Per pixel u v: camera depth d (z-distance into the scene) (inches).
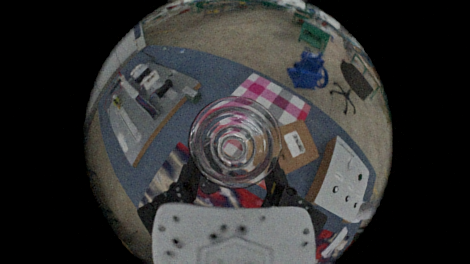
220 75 21.33
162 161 15.88
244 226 2.43
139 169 15.16
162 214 2.48
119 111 17.14
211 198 14.67
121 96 18.58
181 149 16.55
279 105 19.50
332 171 13.28
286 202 3.73
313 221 3.26
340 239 10.85
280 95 20.22
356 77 37.91
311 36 94.20
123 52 55.09
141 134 15.51
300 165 16.29
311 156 16.58
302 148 16.87
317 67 51.69
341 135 18.50
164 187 14.65
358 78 36.70
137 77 17.93
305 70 55.89
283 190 4.40
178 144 16.76
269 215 2.80
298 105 19.79
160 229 2.15
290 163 16.36
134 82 19.83
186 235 2.15
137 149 14.98
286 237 2.25
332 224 13.03
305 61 50.00
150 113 16.48
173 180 15.09
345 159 13.86
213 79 20.94
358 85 40.00
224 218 2.68
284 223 2.59
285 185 4.23
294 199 3.81
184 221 2.46
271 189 4.83
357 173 13.10
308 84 63.30
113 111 17.23
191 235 2.18
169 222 2.34
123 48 50.20
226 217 2.71
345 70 45.68
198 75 21.28
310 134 17.43
